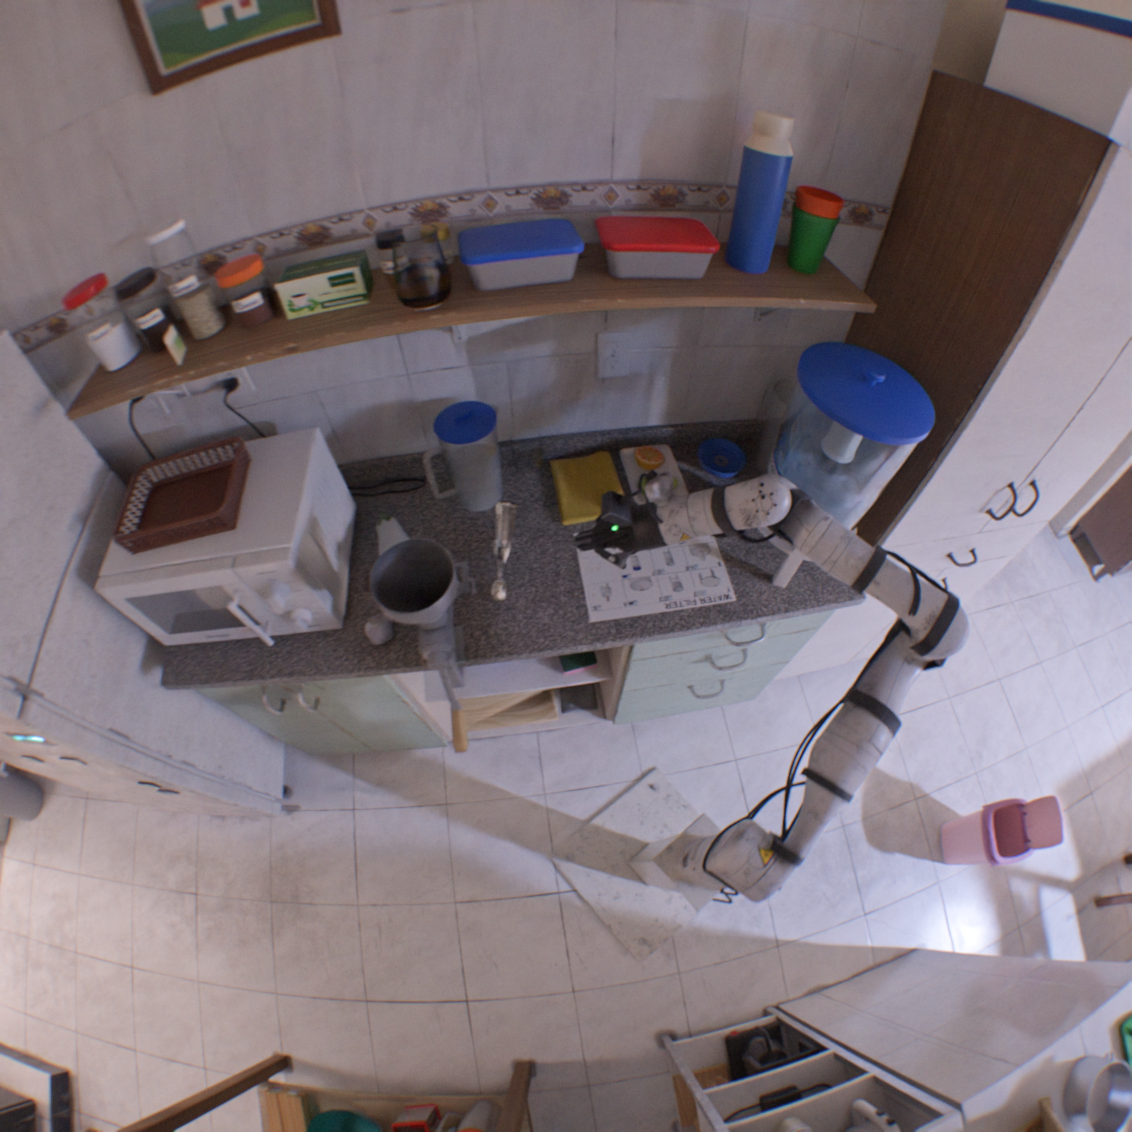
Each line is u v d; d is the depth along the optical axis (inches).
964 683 68.00
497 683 52.89
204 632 35.52
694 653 46.64
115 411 34.13
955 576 49.32
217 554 30.03
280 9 15.37
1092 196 13.91
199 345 26.69
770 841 23.62
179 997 43.41
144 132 18.43
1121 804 51.79
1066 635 70.93
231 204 24.22
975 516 38.48
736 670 53.26
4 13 9.31
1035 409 27.03
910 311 30.91
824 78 21.68
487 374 39.80
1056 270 17.82
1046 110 14.05
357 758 65.23
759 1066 31.96
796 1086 27.37
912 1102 18.44
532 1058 43.54
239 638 36.98
